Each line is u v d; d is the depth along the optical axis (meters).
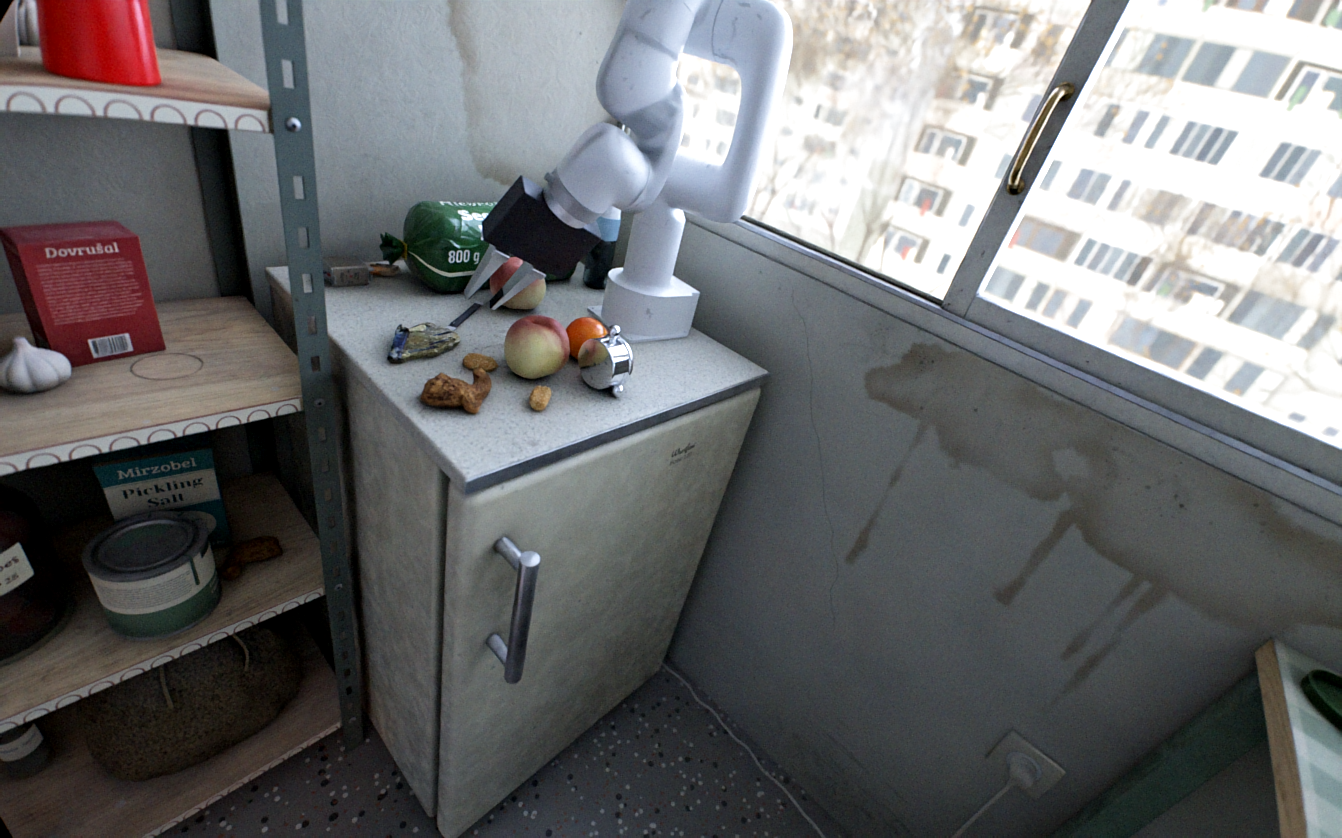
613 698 1.180
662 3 0.617
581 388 0.737
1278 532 0.622
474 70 0.909
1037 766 0.857
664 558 0.996
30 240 0.536
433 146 0.922
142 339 0.645
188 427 0.588
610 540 0.814
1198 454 0.657
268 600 0.783
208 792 0.870
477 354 0.711
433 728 0.835
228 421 0.615
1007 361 0.765
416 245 0.828
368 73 0.805
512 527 0.628
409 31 0.815
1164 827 0.771
